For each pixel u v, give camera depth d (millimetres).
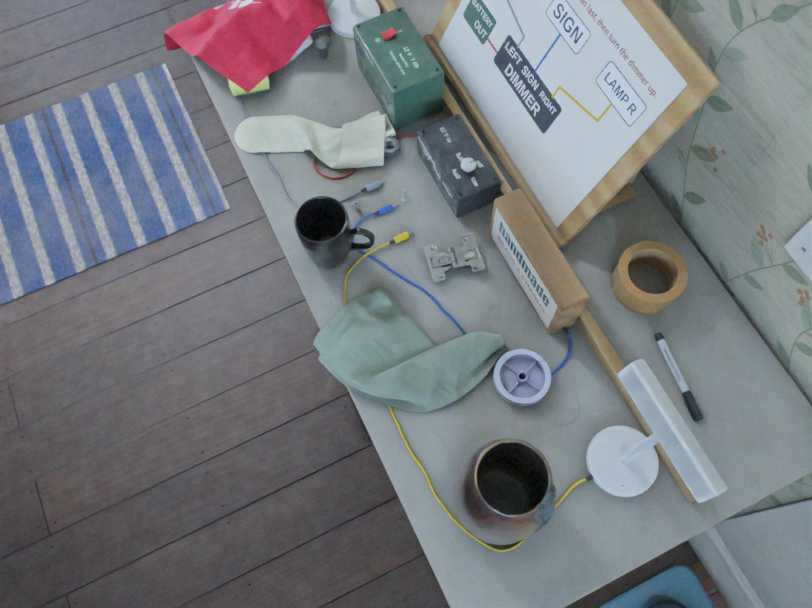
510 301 1104
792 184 890
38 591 1674
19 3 2373
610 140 1011
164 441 1802
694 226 1127
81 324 1930
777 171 904
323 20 1266
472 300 1106
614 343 1073
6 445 1808
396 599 1648
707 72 877
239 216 2046
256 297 1947
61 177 2104
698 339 1073
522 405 1036
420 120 1237
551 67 1072
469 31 1200
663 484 993
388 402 1042
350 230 1062
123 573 1685
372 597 1651
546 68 1080
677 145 1077
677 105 918
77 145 2146
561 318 1017
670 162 1113
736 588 1540
